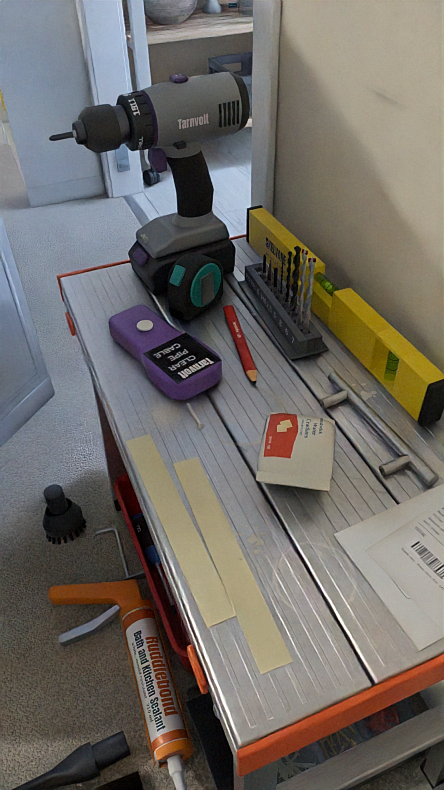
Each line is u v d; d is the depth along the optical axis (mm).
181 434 564
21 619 955
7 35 1708
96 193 2103
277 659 405
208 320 698
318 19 647
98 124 593
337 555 464
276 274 679
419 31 513
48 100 1856
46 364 1426
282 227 755
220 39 2325
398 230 617
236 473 528
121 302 729
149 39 1839
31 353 1230
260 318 698
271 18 714
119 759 790
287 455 481
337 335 664
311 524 487
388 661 404
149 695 819
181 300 678
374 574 449
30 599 981
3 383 1180
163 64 2304
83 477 1168
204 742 764
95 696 866
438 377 539
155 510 500
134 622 895
